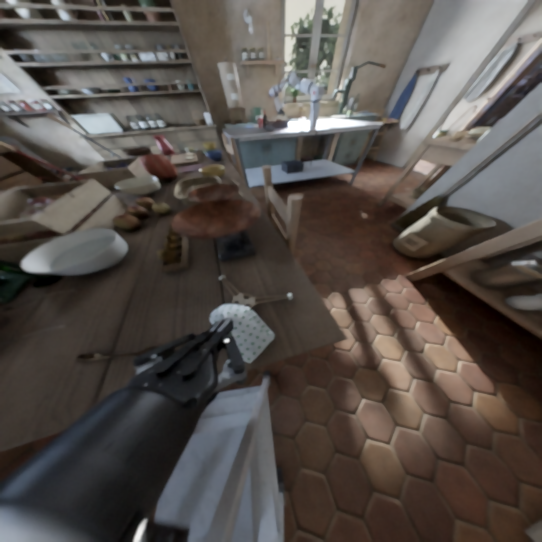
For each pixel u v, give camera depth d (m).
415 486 0.527
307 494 0.525
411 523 0.486
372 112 2.420
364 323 0.915
